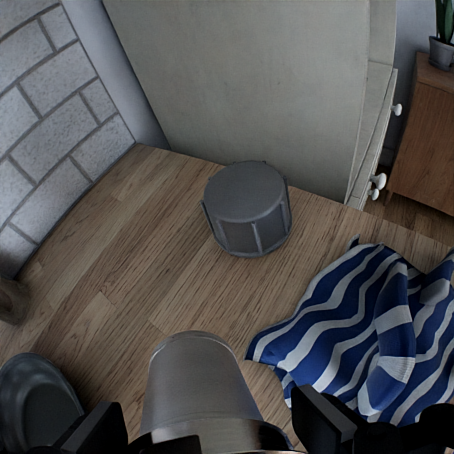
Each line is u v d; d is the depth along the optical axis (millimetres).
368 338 166
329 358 159
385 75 560
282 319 210
